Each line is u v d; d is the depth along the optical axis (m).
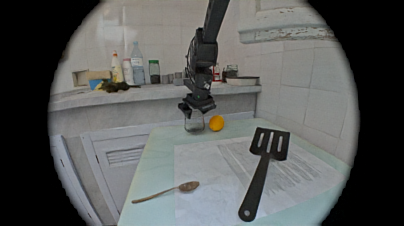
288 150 0.409
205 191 0.274
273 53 0.635
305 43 0.472
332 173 0.290
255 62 0.770
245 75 0.877
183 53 1.147
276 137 0.425
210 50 0.364
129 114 0.610
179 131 0.576
